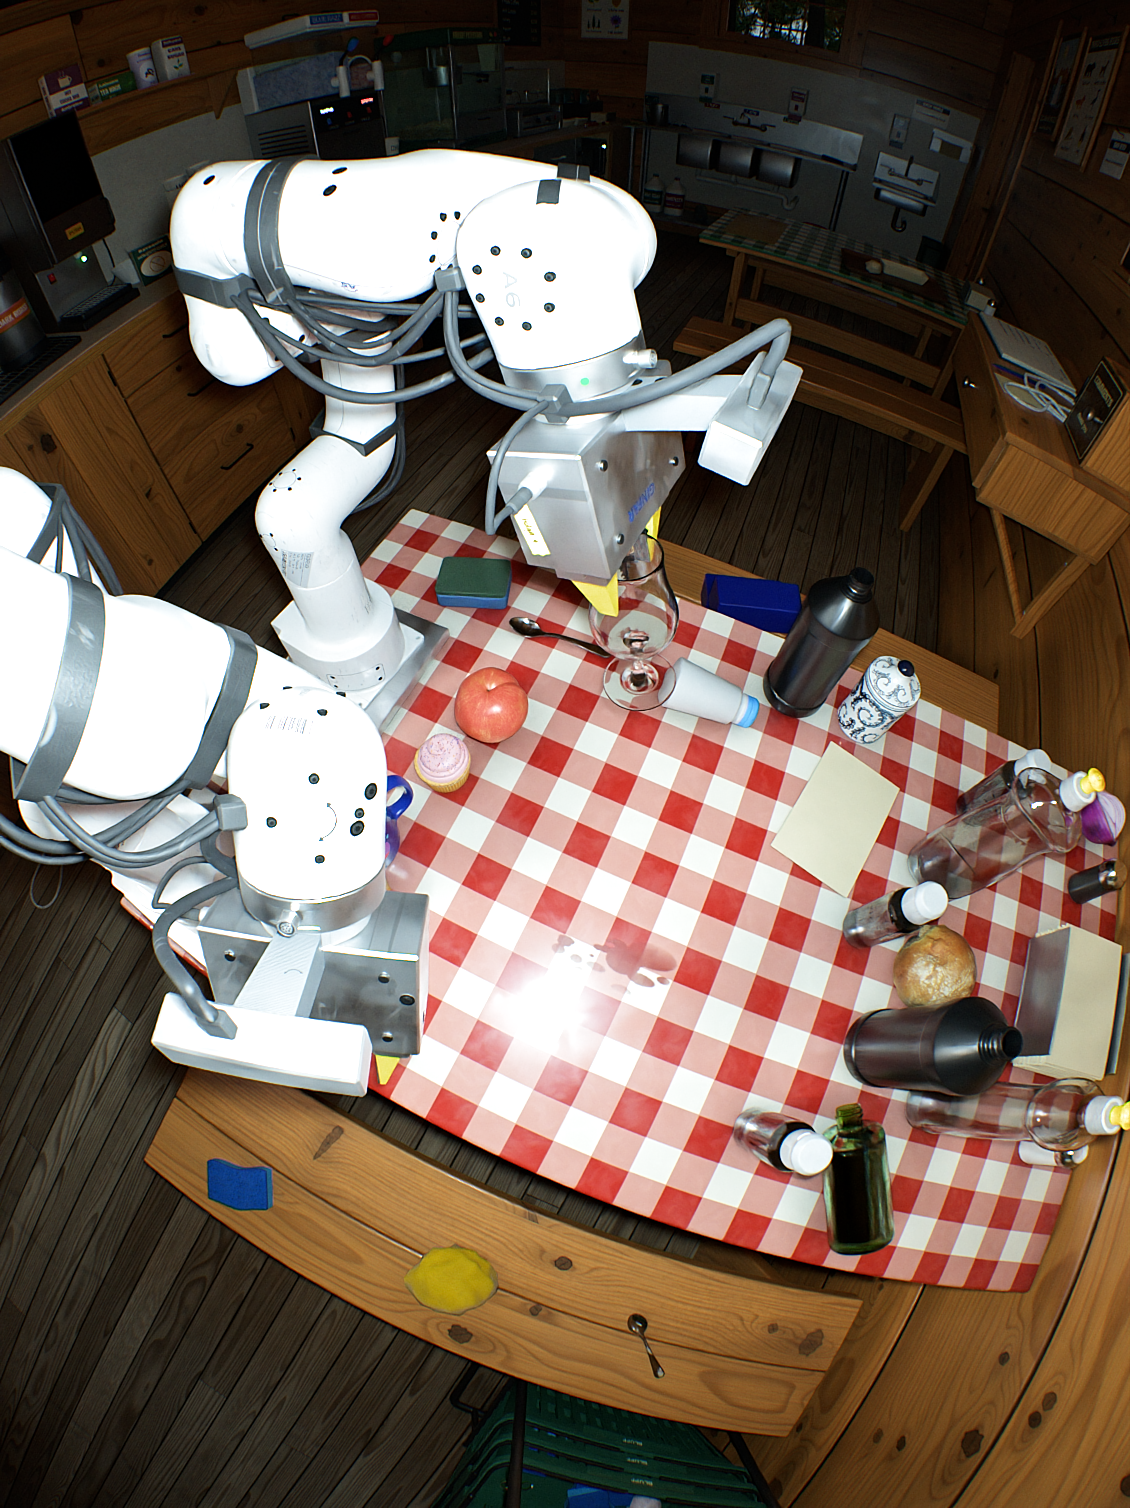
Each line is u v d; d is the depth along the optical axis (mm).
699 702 660
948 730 690
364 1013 288
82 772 188
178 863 290
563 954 572
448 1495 386
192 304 299
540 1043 528
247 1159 670
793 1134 374
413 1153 699
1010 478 842
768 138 2696
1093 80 624
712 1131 478
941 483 2048
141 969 1205
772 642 759
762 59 2222
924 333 2138
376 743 260
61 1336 653
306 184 216
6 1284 694
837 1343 499
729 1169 457
